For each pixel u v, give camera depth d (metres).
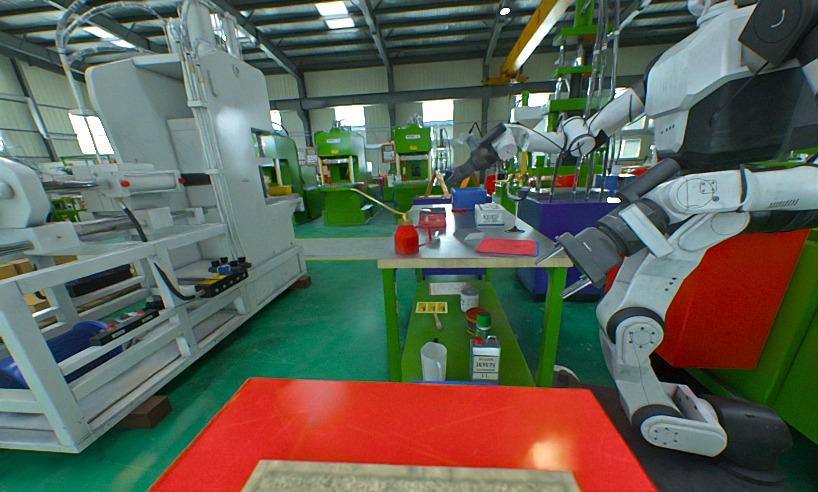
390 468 0.226
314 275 3.157
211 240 2.428
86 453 1.205
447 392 0.305
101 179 1.362
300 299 2.577
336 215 5.911
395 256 0.918
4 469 1.152
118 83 1.858
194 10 2.042
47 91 14.073
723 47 0.563
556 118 2.232
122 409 1.256
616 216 0.529
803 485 0.980
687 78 0.616
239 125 2.055
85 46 13.369
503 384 1.181
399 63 15.502
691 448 0.861
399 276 3.023
